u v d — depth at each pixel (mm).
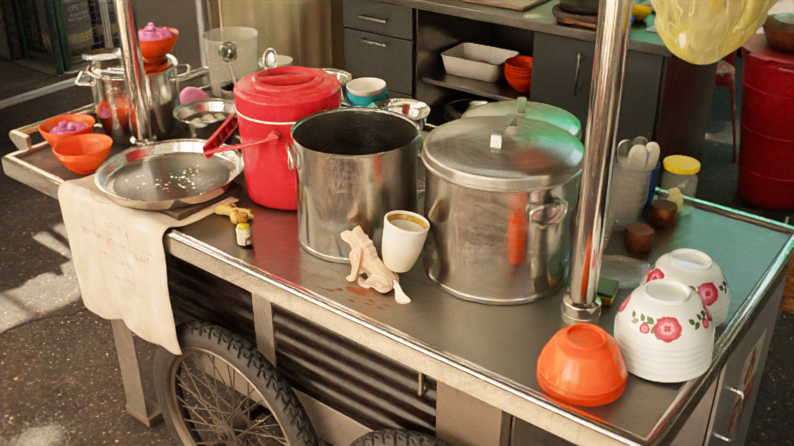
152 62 2230
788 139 3417
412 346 1451
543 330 1498
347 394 1808
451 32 3923
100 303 2076
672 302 1341
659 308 1343
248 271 1666
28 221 3546
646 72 3107
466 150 1520
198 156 2121
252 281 1669
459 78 3816
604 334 1343
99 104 2202
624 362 1347
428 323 1518
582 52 3236
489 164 1475
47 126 2227
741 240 1778
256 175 1881
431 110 3976
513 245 1509
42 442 2374
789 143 3421
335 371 1796
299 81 1864
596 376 1305
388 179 1633
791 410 2481
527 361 1420
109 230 1926
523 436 1620
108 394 2561
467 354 1438
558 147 1535
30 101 4840
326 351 1796
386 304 1572
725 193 3758
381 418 1761
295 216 1880
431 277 1634
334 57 4137
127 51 2050
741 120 3592
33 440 2381
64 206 2009
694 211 1895
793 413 2469
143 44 2189
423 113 2269
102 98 2183
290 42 3810
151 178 2009
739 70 5295
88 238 1998
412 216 1609
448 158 1504
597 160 1364
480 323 1518
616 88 1308
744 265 1688
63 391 2572
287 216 1880
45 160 2155
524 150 1512
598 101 1322
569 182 1496
